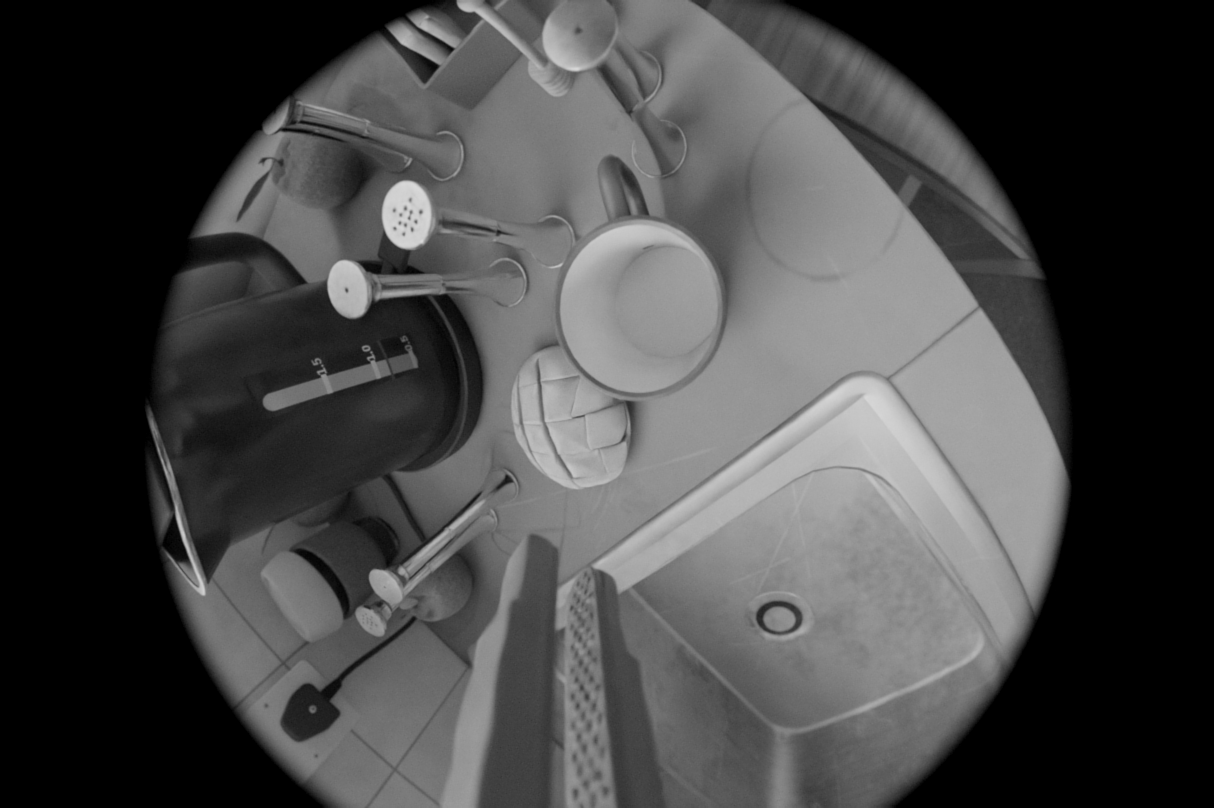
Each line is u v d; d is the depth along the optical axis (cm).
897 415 24.0
